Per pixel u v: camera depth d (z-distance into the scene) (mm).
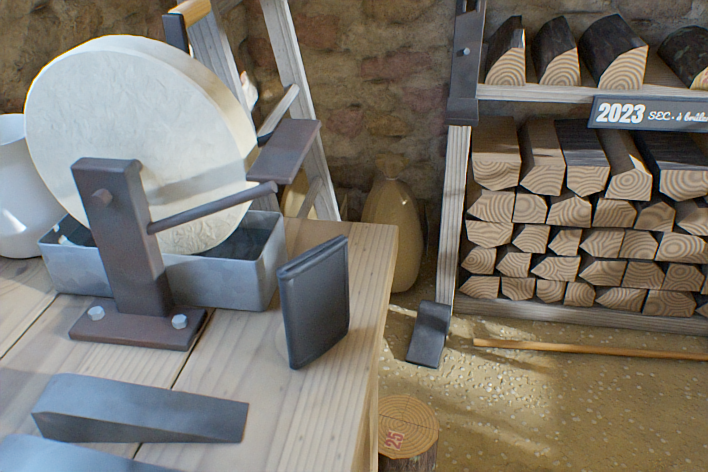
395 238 796
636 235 1700
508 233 1765
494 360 1784
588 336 1862
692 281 1751
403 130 2053
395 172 1829
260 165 561
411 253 1895
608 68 1432
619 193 1624
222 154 592
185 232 659
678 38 1607
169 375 595
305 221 833
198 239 662
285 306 543
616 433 1556
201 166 604
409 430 1218
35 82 580
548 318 1907
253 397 569
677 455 1499
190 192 626
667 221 1659
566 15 1772
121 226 583
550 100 1474
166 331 631
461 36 1404
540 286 1864
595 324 1890
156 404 535
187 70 559
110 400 528
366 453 951
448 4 1801
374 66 1933
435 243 2282
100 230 591
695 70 1447
